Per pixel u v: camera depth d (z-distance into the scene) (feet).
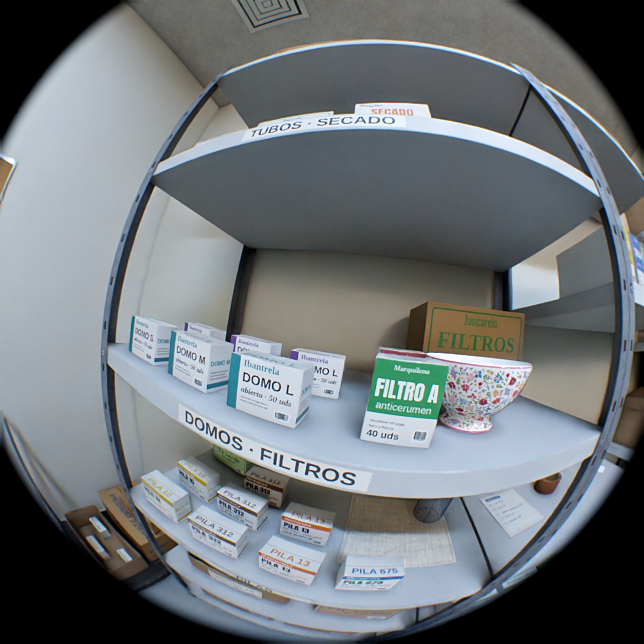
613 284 0.316
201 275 2.439
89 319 1.833
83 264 1.689
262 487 1.190
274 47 1.951
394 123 0.584
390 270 1.903
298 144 0.736
